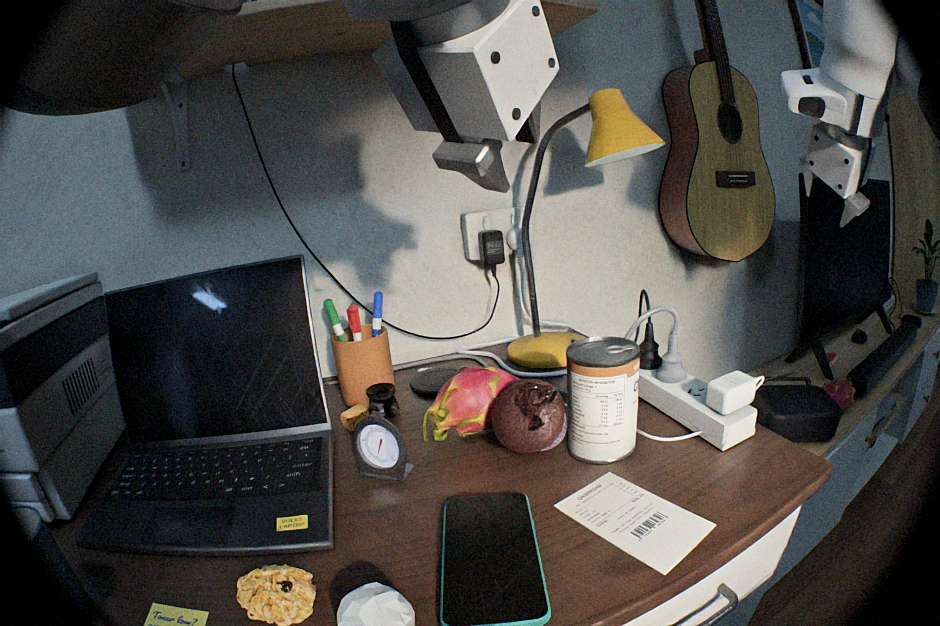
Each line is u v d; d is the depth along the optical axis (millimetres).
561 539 334
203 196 639
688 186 802
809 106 321
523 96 214
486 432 525
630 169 867
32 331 325
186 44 78
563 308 875
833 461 681
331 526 357
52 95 53
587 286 883
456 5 168
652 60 840
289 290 527
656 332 963
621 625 250
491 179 254
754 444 402
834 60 276
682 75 789
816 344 949
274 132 657
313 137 679
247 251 680
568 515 363
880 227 1024
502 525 349
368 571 314
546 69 225
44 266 544
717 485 357
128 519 326
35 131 484
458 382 494
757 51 940
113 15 51
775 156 1013
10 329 277
